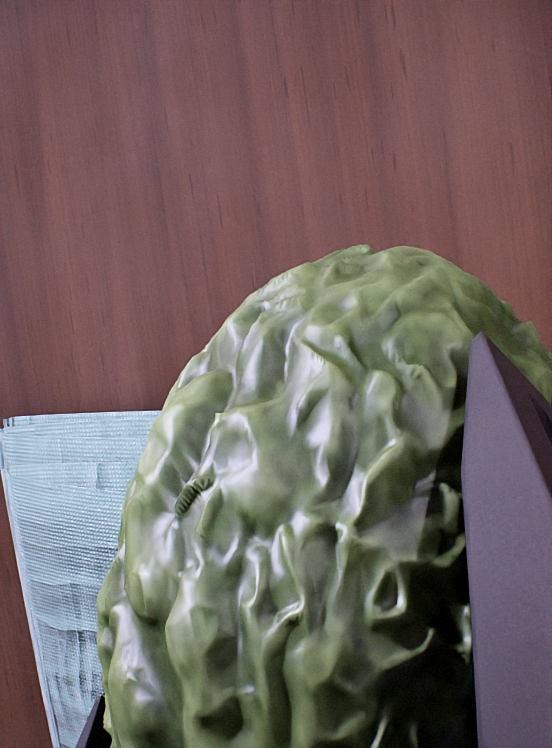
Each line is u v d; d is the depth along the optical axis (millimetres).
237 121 219
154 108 228
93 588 250
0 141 249
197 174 226
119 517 242
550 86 188
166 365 239
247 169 220
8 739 289
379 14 201
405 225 207
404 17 199
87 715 261
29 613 265
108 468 242
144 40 225
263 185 219
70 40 234
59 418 251
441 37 196
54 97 239
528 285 198
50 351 254
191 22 220
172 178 229
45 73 239
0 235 254
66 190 243
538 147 192
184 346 236
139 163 232
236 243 225
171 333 237
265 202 220
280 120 215
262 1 211
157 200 232
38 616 263
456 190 201
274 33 211
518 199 195
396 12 199
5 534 273
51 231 247
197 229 228
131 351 243
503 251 199
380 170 207
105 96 233
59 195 244
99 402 250
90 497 245
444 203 202
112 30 229
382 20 201
